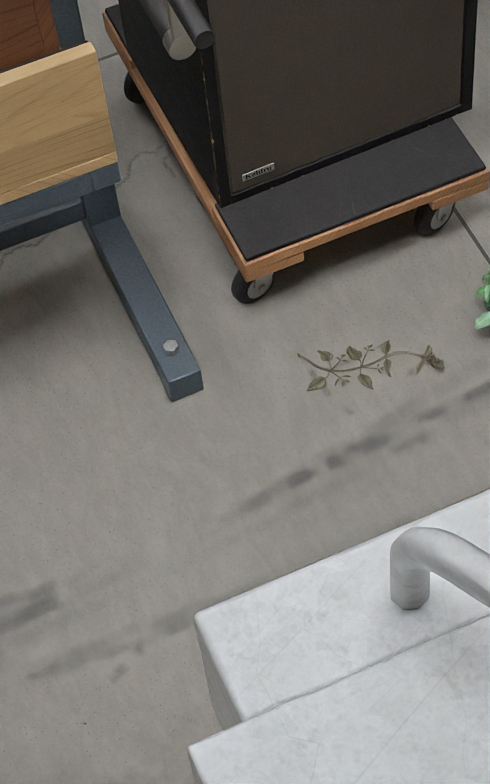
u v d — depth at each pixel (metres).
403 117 2.445
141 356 2.483
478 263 2.532
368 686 0.559
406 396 2.411
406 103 2.424
